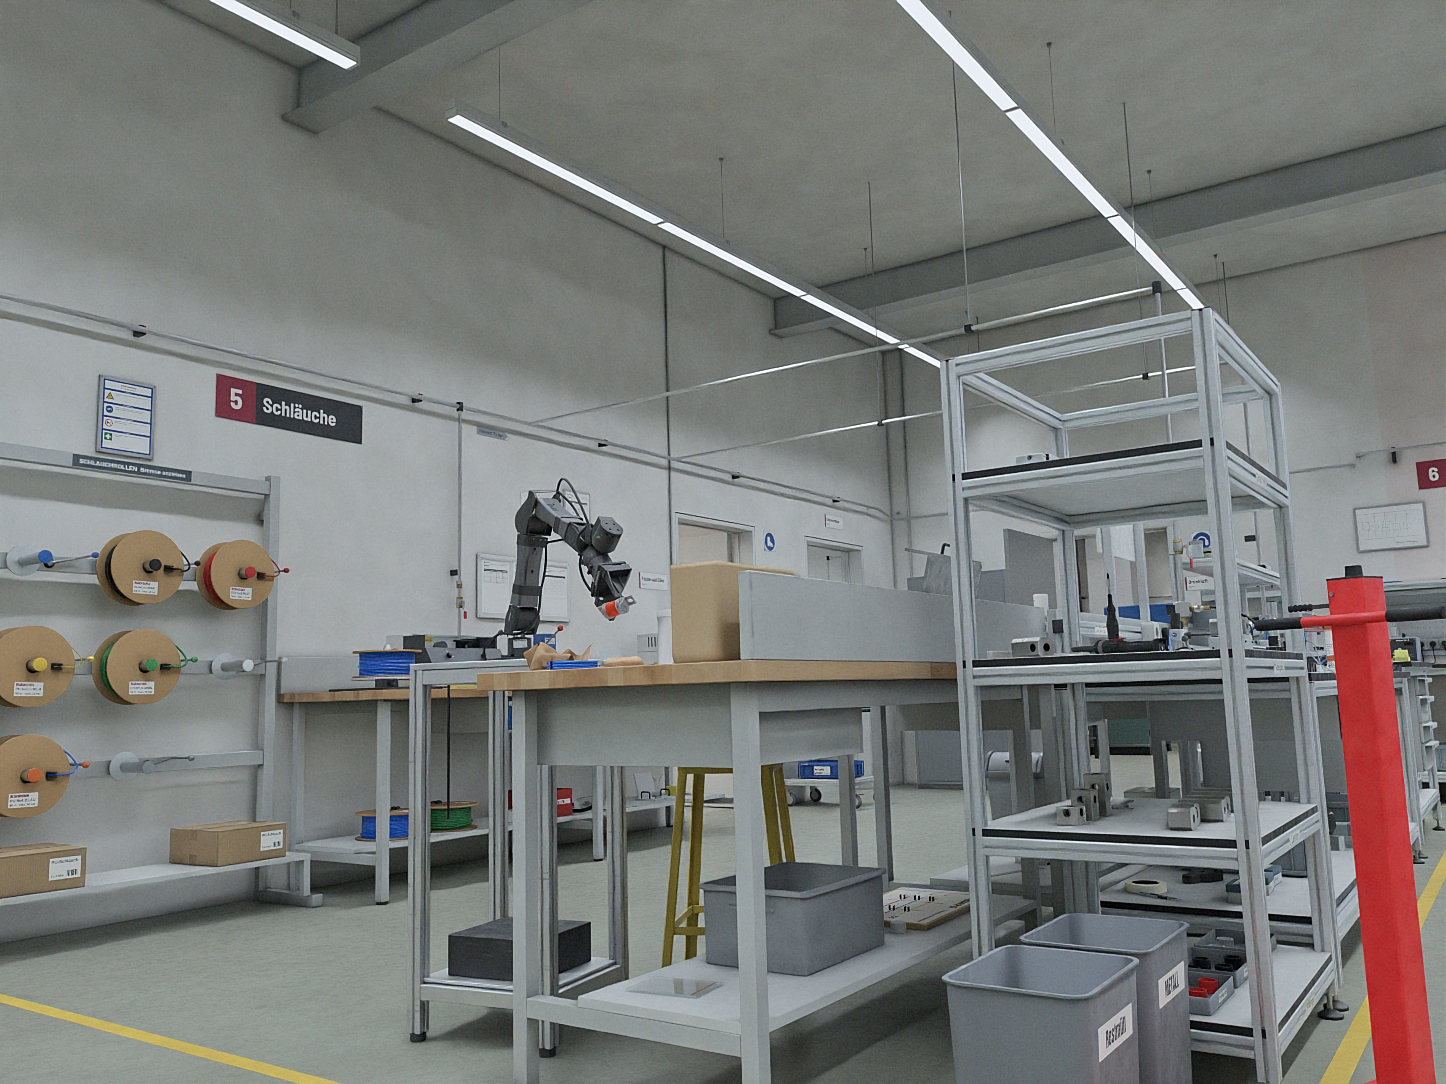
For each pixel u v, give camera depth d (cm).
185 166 523.8
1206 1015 235.5
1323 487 866.5
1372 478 848.4
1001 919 313.2
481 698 562.6
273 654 525.0
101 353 483.8
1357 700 193.3
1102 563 1407.9
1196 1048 232.3
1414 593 823.7
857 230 803.0
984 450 1025.1
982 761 266.5
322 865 545.1
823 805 861.2
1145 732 1338.2
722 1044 220.1
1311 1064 252.5
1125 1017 193.4
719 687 236.8
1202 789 290.5
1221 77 613.4
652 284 805.0
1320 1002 300.5
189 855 466.8
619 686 245.4
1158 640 258.4
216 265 531.5
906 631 272.6
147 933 440.9
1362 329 861.4
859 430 1037.7
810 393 971.7
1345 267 872.0
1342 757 432.0
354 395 587.6
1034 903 333.6
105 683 458.6
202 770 501.5
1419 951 188.3
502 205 690.2
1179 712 392.0
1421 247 844.3
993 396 299.4
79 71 488.3
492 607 648.7
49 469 461.9
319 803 547.2
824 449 981.6
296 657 541.4
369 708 566.0
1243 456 258.7
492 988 284.3
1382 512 841.5
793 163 698.5
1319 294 880.5
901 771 1037.4
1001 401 306.5
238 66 551.7
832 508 982.6
